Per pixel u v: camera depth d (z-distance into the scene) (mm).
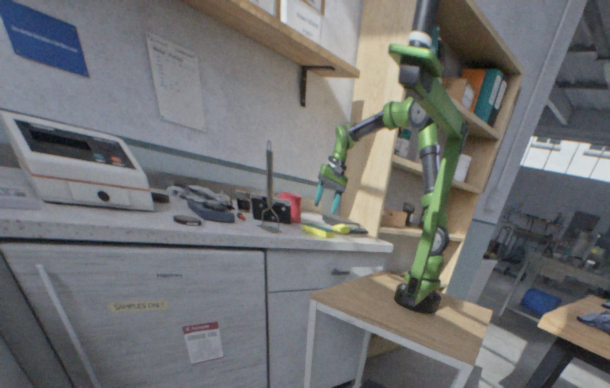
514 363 2771
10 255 576
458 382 808
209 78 1038
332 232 1111
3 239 580
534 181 8365
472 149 1956
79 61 836
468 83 1518
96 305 710
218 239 814
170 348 888
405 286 982
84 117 898
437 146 773
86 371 770
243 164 1248
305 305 1185
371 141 1395
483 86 1663
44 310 652
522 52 2007
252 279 948
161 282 778
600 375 3046
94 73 868
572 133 7459
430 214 672
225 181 1237
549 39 2120
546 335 3740
